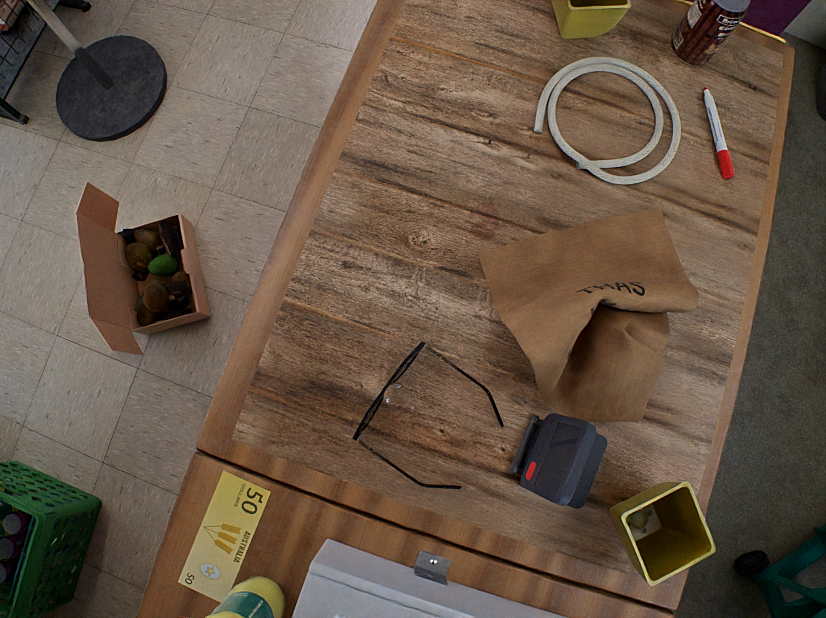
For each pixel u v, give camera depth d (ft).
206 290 5.407
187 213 5.549
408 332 2.279
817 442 5.127
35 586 4.166
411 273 2.323
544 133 2.436
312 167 2.415
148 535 4.989
